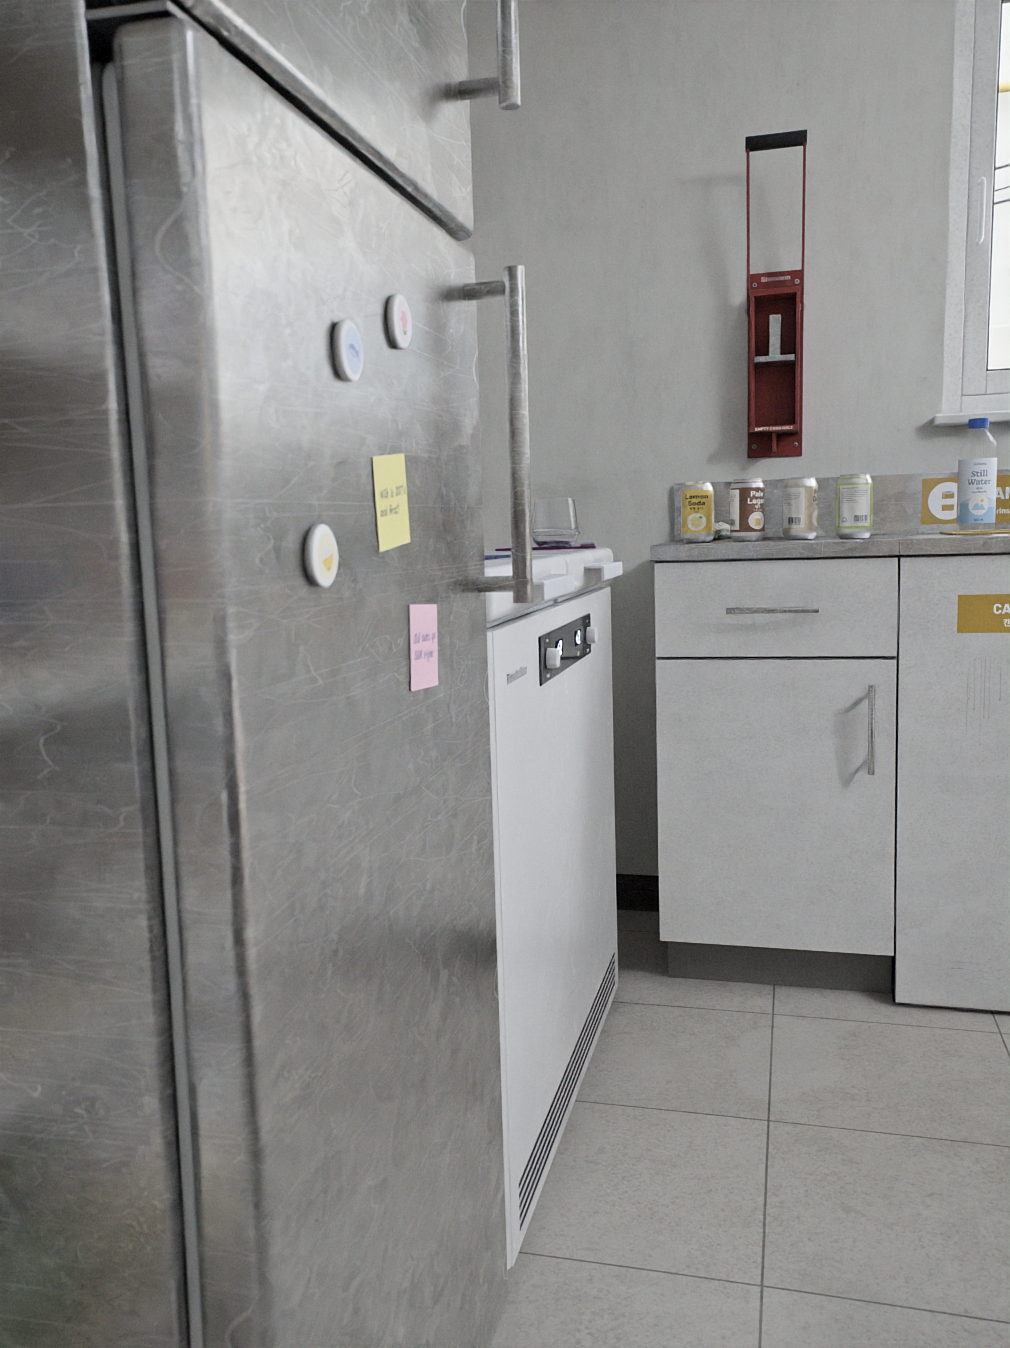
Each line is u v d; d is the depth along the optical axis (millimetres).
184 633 695
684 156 2560
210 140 668
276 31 753
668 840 2289
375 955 929
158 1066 740
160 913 735
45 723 726
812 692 2182
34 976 753
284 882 763
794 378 2557
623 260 2621
